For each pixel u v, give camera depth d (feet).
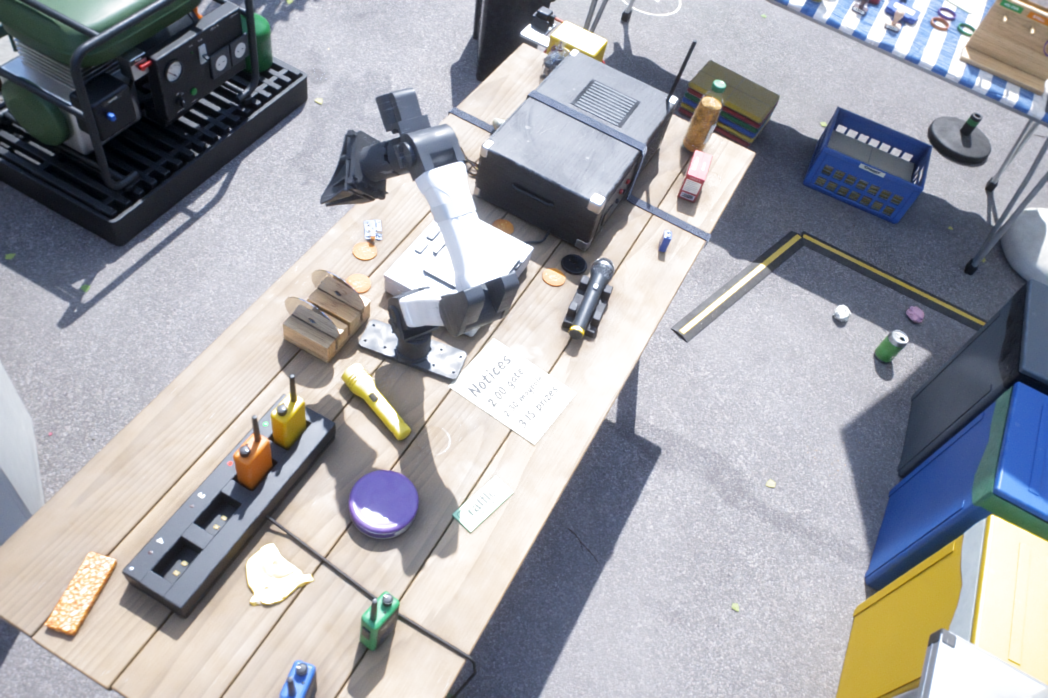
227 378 4.975
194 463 4.644
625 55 11.931
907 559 7.147
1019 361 7.040
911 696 5.144
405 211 6.031
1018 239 10.646
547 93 6.336
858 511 8.138
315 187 9.335
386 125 4.163
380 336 5.306
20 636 6.165
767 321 9.397
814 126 11.760
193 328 7.977
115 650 4.007
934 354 9.573
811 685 7.036
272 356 5.120
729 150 7.136
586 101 6.358
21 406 6.688
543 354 5.506
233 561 4.354
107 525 4.344
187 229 8.660
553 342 5.579
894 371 9.305
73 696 6.001
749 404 8.662
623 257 6.163
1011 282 10.563
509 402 5.233
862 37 8.975
